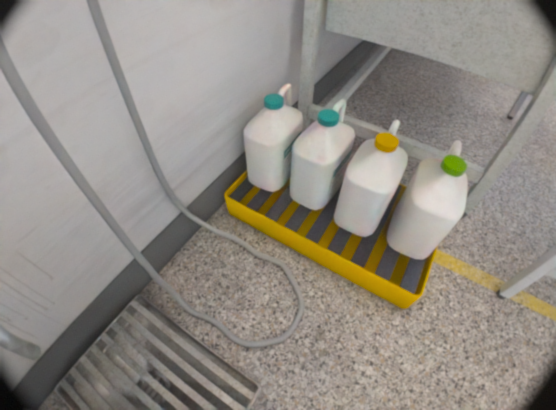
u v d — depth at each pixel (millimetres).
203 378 615
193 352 650
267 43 829
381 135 657
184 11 538
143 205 680
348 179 680
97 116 483
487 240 907
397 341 718
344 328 742
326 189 793
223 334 733
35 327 528
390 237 766
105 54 444
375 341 720
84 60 419
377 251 881
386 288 740
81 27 390
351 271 780
